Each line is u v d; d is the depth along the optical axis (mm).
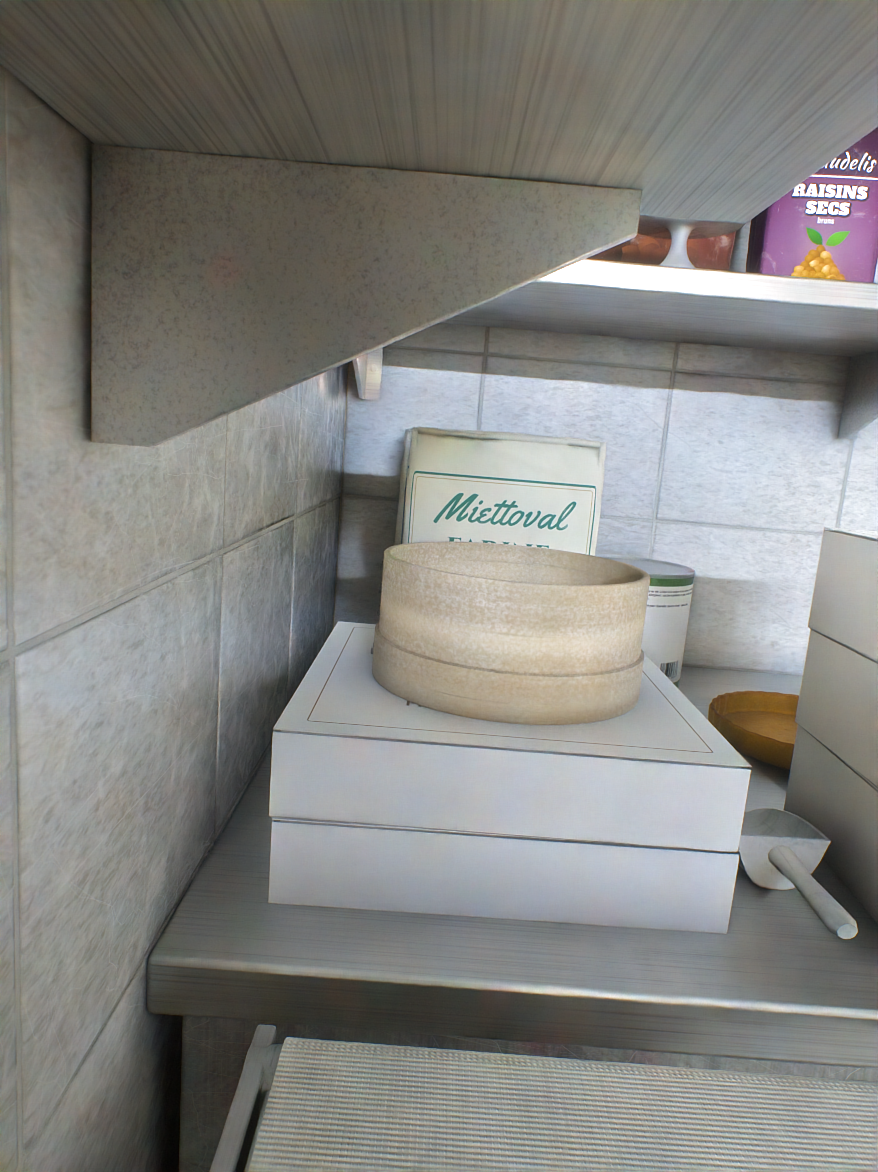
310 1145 315
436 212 282
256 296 288
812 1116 349
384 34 188
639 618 536
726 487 1065
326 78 213
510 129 237
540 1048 442
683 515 1072
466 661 500
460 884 473
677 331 945
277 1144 314
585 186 280
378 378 1038
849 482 1062
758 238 914
